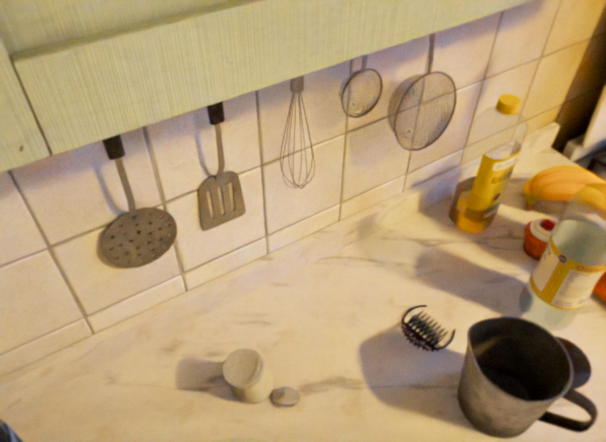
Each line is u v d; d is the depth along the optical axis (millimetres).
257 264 885
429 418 764
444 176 1048
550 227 934
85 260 695
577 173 1011
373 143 877
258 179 779
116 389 791
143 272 769
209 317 882
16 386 743
